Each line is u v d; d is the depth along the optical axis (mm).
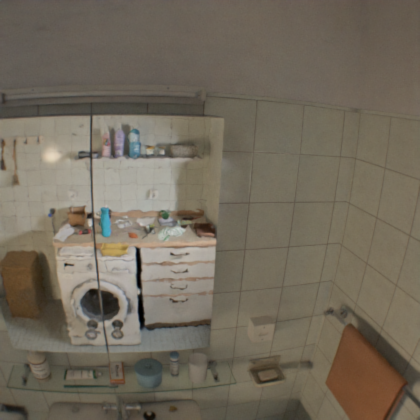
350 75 964
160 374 983
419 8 663
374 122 921
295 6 862
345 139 1019
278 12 857
